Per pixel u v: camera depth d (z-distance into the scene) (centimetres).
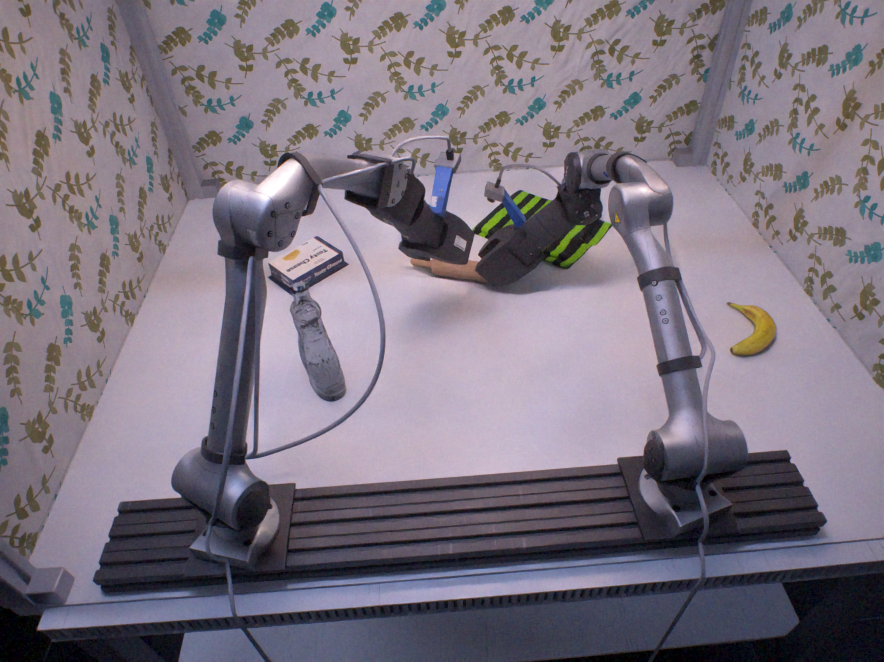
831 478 90.0
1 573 74.2
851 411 98.9
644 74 145.1
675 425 76.0
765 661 135.2
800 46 116.2
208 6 128.4
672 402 77.6
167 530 83.5
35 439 88.6
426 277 128.9
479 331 116.2
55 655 151.2
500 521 82.7
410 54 138.3
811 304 118.3
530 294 123.6
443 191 99.7
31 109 93.0
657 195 82.3
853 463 91.7
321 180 67.0
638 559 82.2
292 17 131.1
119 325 115.9
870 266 102.4
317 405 104.2
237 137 149.3
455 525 82.6
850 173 105.5
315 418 102.2
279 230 63.7
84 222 106.1
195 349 115.4
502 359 110.5
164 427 101.9
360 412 102.7
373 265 132.7
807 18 113.4
